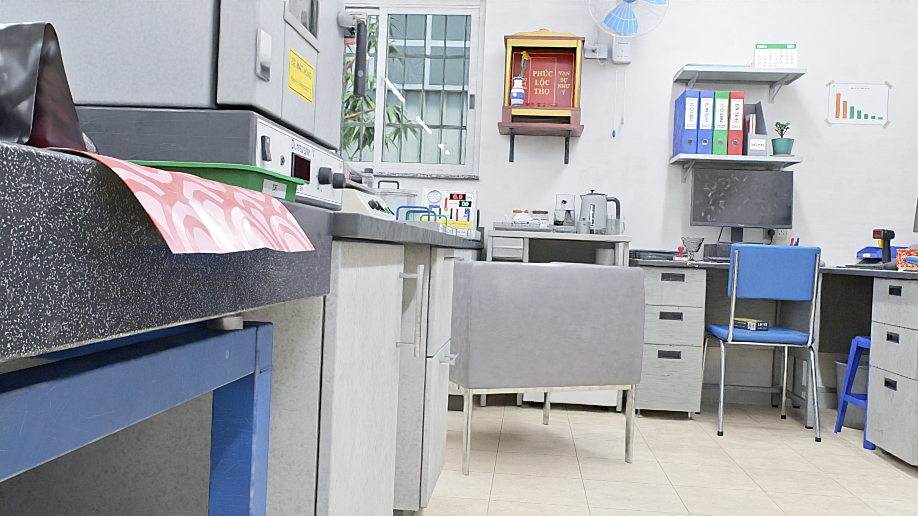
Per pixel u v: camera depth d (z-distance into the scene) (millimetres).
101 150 1031
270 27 1063
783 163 4014
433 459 2170
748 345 4249
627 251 3893
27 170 369
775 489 2697
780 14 4269
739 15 4288
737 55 4290
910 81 4213
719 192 4089
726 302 4258
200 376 708
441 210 3963
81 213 415
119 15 1028
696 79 4104
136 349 635
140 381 598
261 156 1049
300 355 1005
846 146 4244
